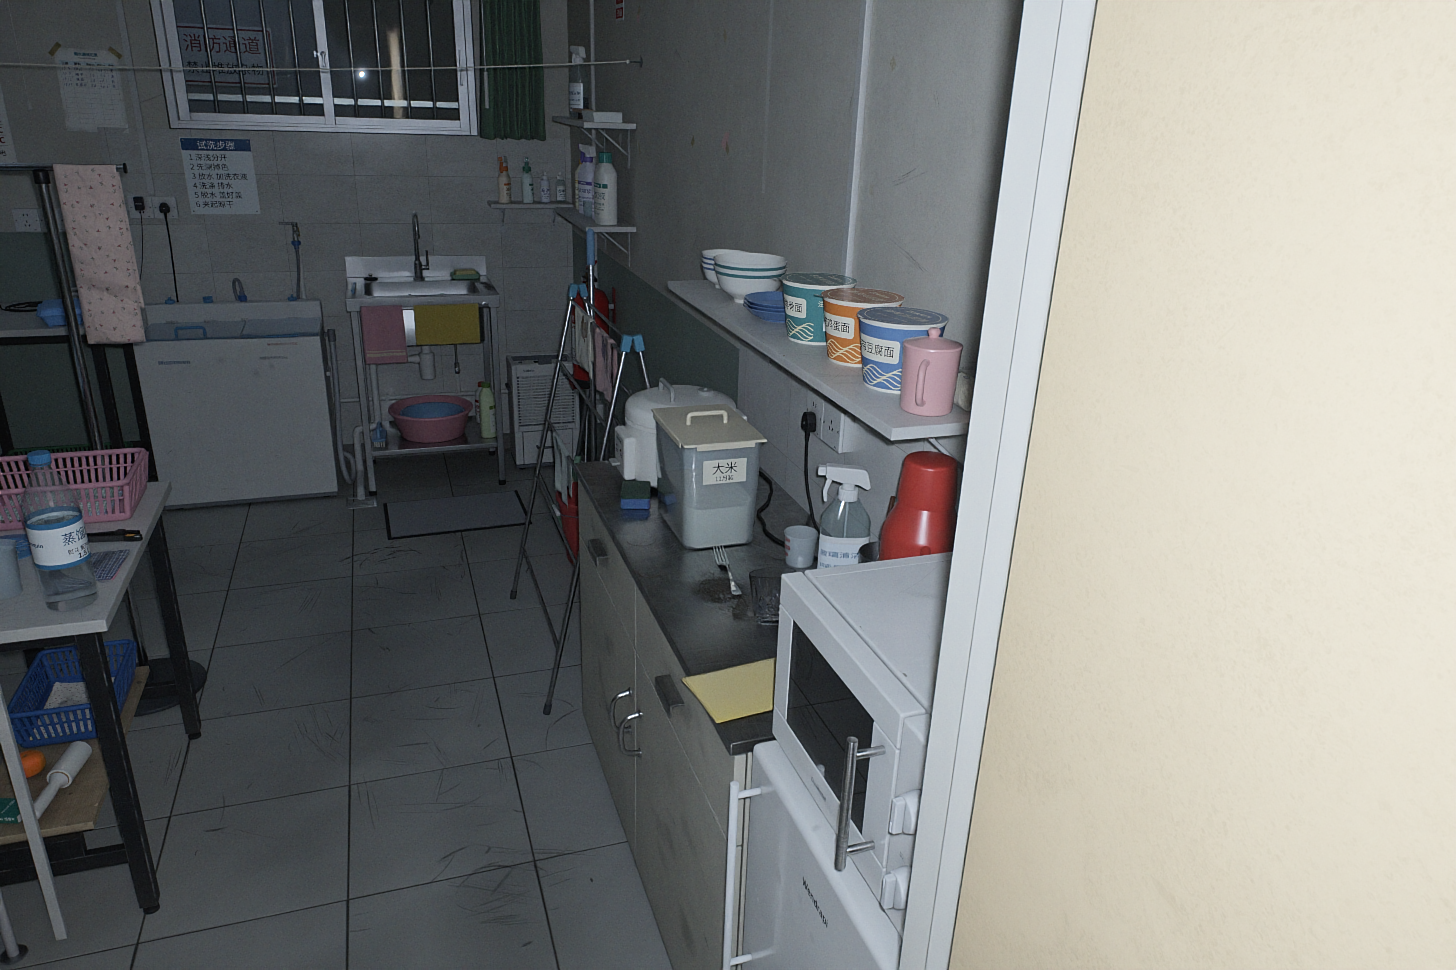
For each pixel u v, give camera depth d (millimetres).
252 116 4096
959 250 1571
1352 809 344
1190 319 405
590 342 2884
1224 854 406
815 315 1774
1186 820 427
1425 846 318
